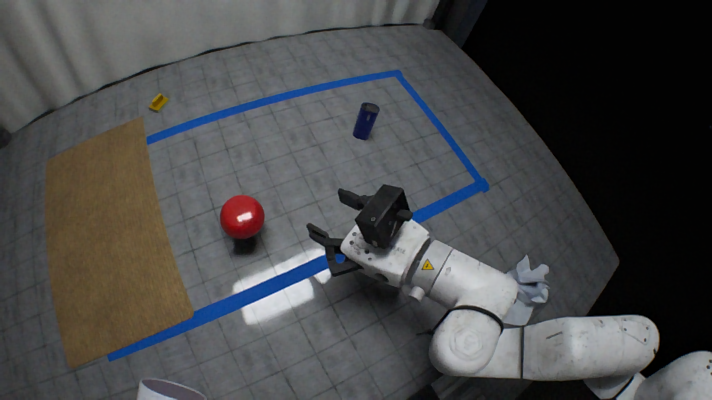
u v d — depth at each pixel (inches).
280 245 22.03
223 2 25.63
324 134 27.82
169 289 18.24
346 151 27.46
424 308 22.24
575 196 33.06
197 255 20.07
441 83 36.20
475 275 13.41
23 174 17.74
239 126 26.13
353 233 16.28
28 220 16.37
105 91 24.44
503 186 30.25
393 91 33.06
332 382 18.27
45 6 13.12
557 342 11.48
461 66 39.71
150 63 26.81
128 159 21.73
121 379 14.30
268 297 20.05
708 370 6.25
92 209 18.87
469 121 33.86
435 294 14.11
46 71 17.77
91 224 18.33
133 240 18.96
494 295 12.63
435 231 25.68
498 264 25.60
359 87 32.08
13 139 18.63
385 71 34.60
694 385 6.40
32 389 10.84
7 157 17.63
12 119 17.84
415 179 27.78
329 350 19.30
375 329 20.70
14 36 12.56
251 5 27.90
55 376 12.25
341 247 16.03
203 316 18.23
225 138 25.20
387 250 15.34
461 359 10.86
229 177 23.57
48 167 18.89
